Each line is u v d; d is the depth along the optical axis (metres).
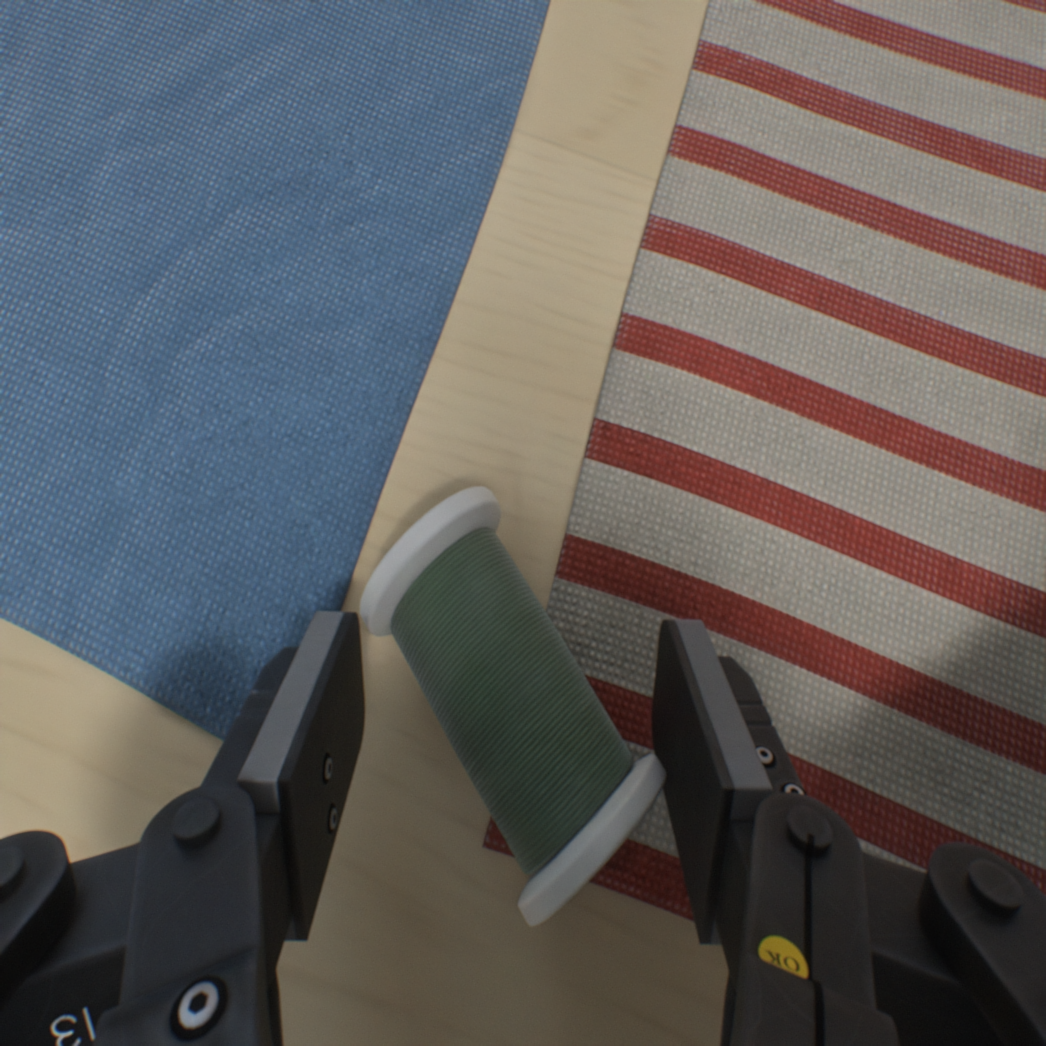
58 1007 0.066
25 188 0.153
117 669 0.129
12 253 0.149
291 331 0.146
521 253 0.152
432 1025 0.118
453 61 0.162
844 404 0.144
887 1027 0.052
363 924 0.121
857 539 0.137
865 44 0.165
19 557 0.134
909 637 0.133
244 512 0.137
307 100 0.159
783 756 0.092
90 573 0.133
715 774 0.084
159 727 0.128
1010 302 0.150
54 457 0.139
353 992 0.119
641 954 0.121
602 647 0.131
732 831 0.082
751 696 0.103
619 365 0.144
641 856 0.123
